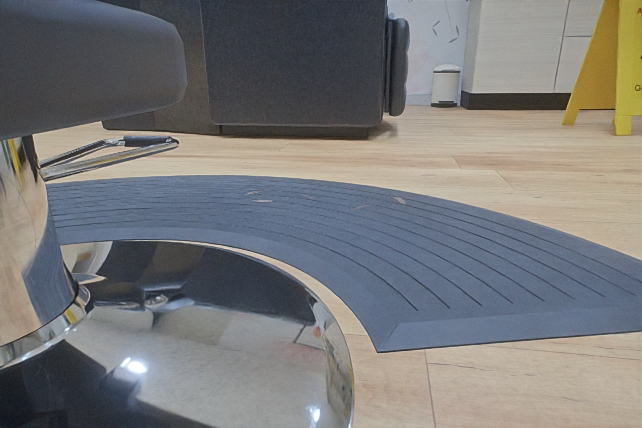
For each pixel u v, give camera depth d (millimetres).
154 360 327
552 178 1021
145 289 426
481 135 1661
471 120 2122
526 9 2365
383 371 378
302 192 882
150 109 101
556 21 2363
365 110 1499
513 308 456
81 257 522
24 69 59
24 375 291
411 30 2838
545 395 351
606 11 1677
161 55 98
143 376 311
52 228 336
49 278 326
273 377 329
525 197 875
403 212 757
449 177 1036
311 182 958
